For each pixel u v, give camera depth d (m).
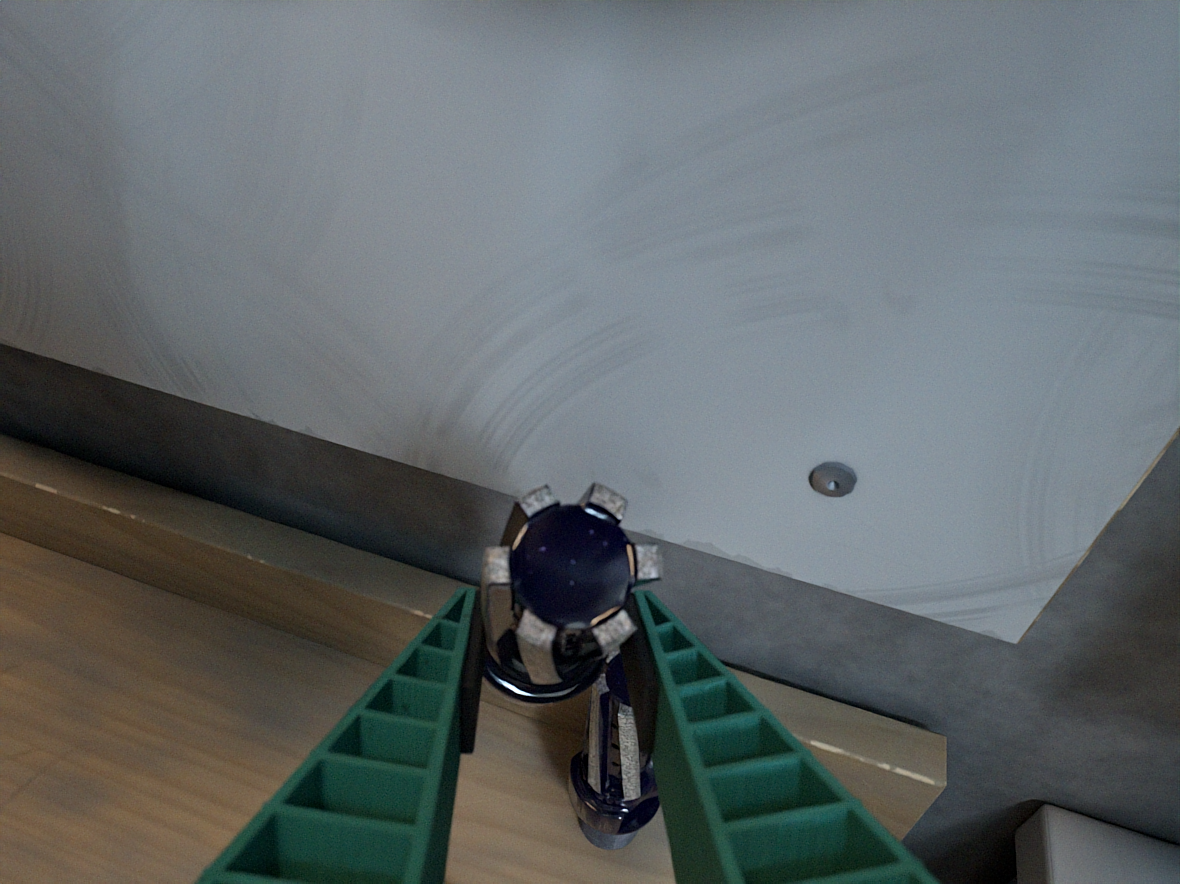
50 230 0.191
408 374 0.185
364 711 0.102
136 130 0.164
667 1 0.118
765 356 0.152
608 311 0.157
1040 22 0.106
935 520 0.164
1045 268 0.126
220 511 0.300
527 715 0.296
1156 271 0.121
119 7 0.147
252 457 0.289
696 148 0.131
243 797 0.269
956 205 0.124
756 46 0.119
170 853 0.254
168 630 0.312
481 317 0.167
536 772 0.283
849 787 0.260
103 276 0.196
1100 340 0.130
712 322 0.151
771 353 0.151
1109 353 0.131
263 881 0.072
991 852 0.303
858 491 0.166
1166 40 0.103
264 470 0.292
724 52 0.121
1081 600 0.213
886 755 0.250
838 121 0.122
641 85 0.127
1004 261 0.127
